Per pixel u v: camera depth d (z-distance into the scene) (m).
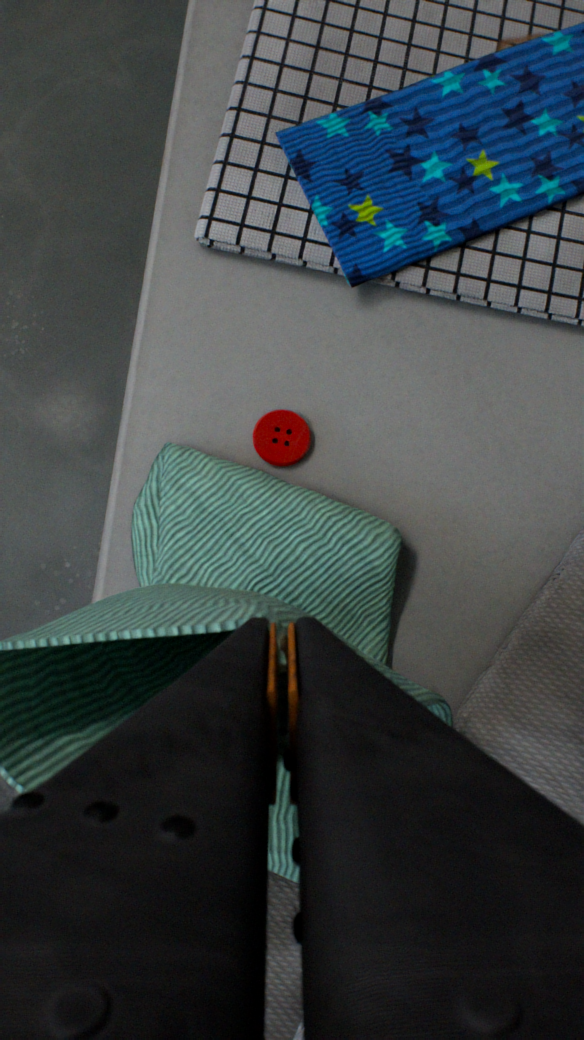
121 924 0.068
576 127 0.314
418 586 0.292
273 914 0.259
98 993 0.060
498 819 0.082
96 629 0.149
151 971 0.063
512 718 0.274
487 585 0.294
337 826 0.082
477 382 0.307
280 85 0.314
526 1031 0.058
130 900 0.070
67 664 0.182
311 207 0.303
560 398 0.309
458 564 0.294
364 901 0.071
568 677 0.279
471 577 0.294
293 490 0.280
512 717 0.274
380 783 0.088
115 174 1.285
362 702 0.106
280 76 0.315
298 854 0.097
